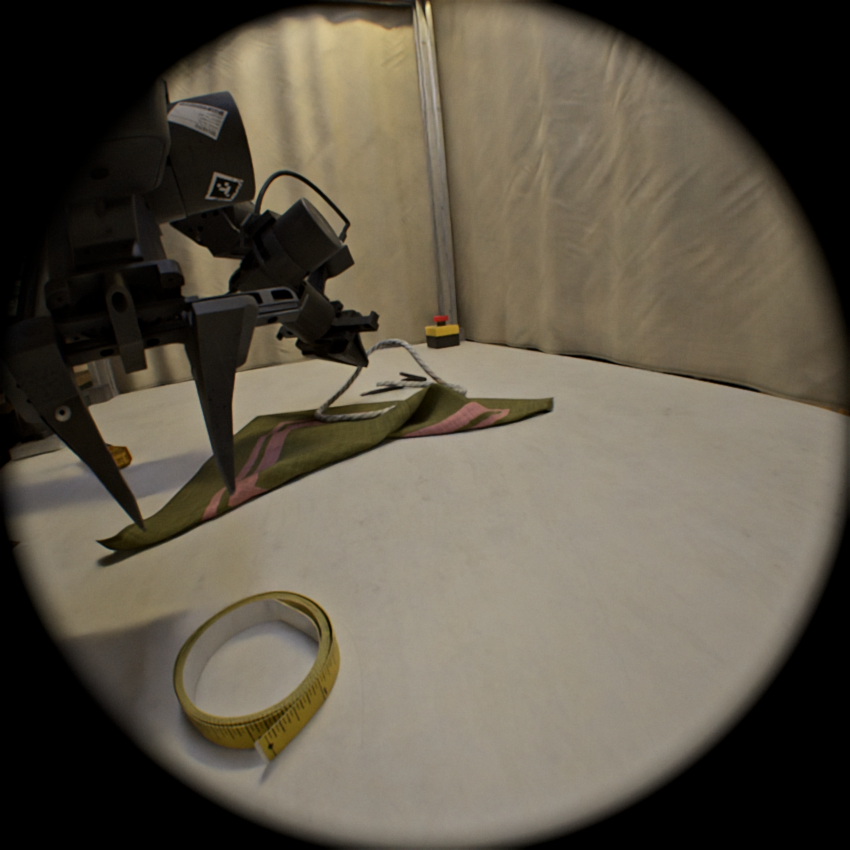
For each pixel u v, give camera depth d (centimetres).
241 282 37.0
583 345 70.9
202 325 15.2
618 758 10.1
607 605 16.2
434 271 110.0
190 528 25.6
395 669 14.4
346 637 16.1
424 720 12.3
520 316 85.1
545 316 75.6
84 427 12.8
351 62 85.6
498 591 17.9
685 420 35.6
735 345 44.5
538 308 79.5
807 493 21.3
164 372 89.2
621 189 54.1
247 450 38.4
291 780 10.4
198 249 84.4
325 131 87.9
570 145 60.5
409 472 31.0
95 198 12.0
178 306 16.2
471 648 15.0
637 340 57.3
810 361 35.1
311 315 42.1
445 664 14.4
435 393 42.2
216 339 15.8
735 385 73.5
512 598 17.4
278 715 11.6
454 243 106.3
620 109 49.9
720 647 13.1
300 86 82.7
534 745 11.0
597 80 52.5
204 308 15.2
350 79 87.0
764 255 38.4
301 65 81.4
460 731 11.8
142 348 15.5
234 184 19.2
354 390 61.5
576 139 59.4
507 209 80.9
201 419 53.7
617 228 57.0
